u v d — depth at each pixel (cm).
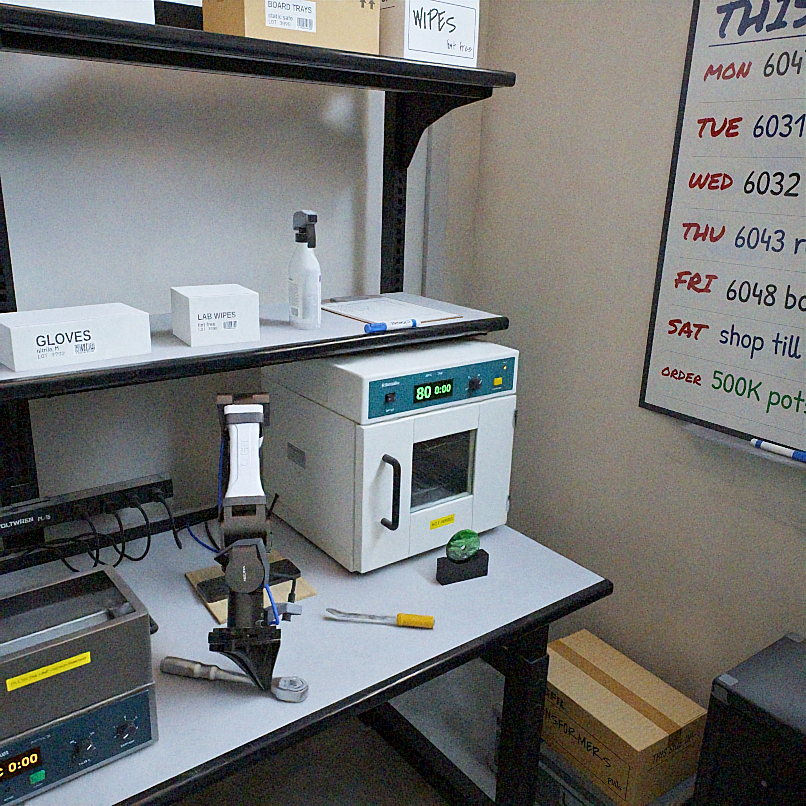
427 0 152.9
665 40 174.5
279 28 139.8
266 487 187.1
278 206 191.8
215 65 130.4
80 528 182.5
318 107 191.5
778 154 157.3
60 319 124.4
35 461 158.7
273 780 209.7
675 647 198.7
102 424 179.2
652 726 180.1
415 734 212.2
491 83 159.8
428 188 216.6
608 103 188.9
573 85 196.3
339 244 205.4
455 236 229.1
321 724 121.2
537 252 214.6
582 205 199.8
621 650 213.3
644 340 191.2
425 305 186.4
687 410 183.1
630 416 198.2
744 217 164.8
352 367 151.4
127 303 175.4
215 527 180.9
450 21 157.6
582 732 186.8
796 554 169.1
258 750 114.8
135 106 165.7
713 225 170.6
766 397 167.2
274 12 138.5
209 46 123.1
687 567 191.8
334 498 161.4
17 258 159.5
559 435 218.9
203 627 142.8
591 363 205.6
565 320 210.4
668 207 178.5
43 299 164.5
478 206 230.3
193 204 178.7
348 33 147.4
